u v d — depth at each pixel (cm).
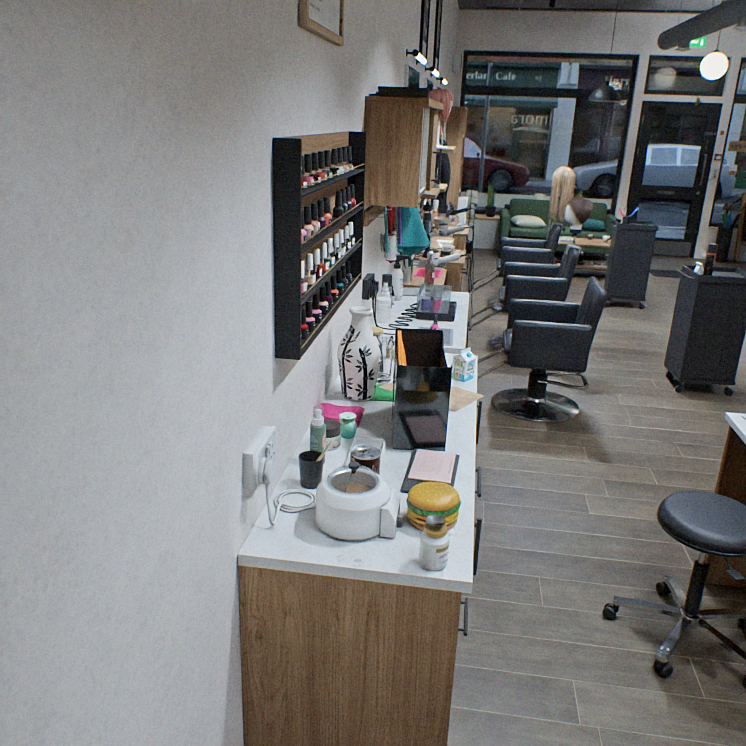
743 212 1005.0
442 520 148.1
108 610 95.5
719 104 966.3
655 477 385.1
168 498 112.7
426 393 195.7
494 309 714.2
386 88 273.8
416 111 265.0
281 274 161.9
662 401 491.9
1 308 68.4
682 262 1000.2
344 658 156.9
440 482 168.3
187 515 121.4
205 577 133.3
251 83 135.8
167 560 114.4
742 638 265.8
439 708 157.6
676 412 473.9
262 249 152.0
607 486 373.6
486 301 744.5
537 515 343.5
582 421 453.9
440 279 440.5
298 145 151.8
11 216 68.7
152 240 99.4
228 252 130.9
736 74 951.5
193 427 120.8
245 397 148.7
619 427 447.0
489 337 621.7
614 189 1032.1
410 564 150.5
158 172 99.5
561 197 676.5
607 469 392.0
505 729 222.1
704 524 238.1
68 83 76.2
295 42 164.2
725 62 843.2
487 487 367.9
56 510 80.9
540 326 427.8
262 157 146.5
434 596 148.0
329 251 206.7
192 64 107.9
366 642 154.5
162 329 105.1
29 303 72.7
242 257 139.1
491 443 418.1
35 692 79.7
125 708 103.4
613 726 224.7
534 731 221.8
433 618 149.9
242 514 153.7
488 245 1048.2
